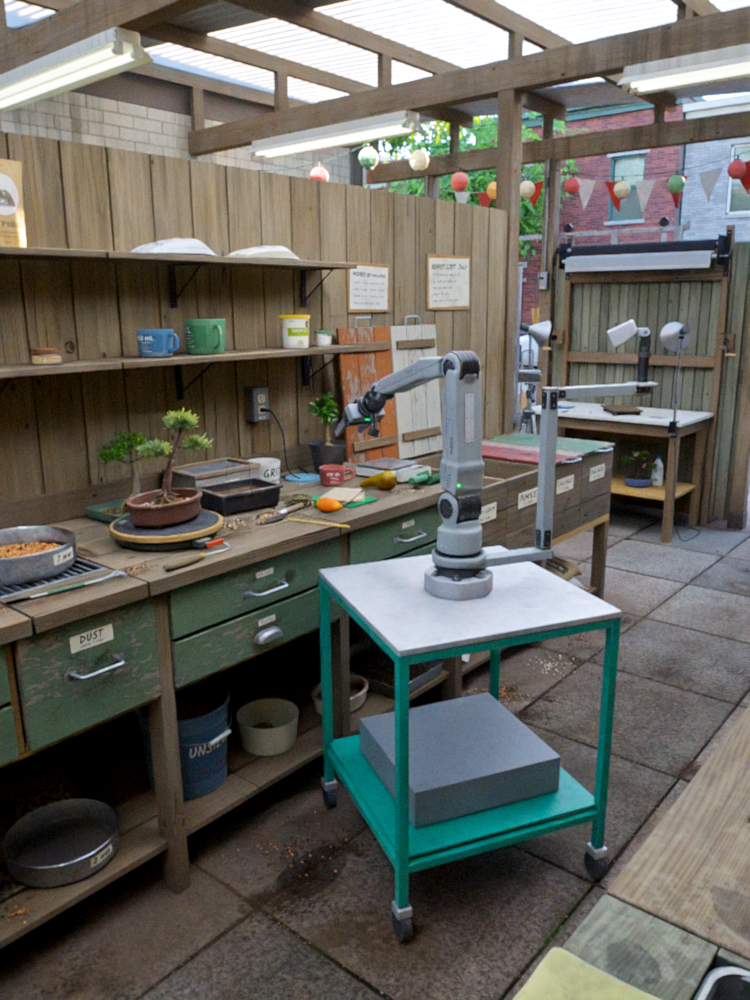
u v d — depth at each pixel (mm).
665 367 5357
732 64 3061
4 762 1580
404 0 3581
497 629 1774
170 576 1804
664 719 2846
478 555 1969
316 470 2897
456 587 1940
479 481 1949
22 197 2081
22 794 2170
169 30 4065
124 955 1817
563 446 3648
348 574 2146
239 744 2427
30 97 3523
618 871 2079
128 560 1908
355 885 2040
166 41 4087
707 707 2926
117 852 1943
